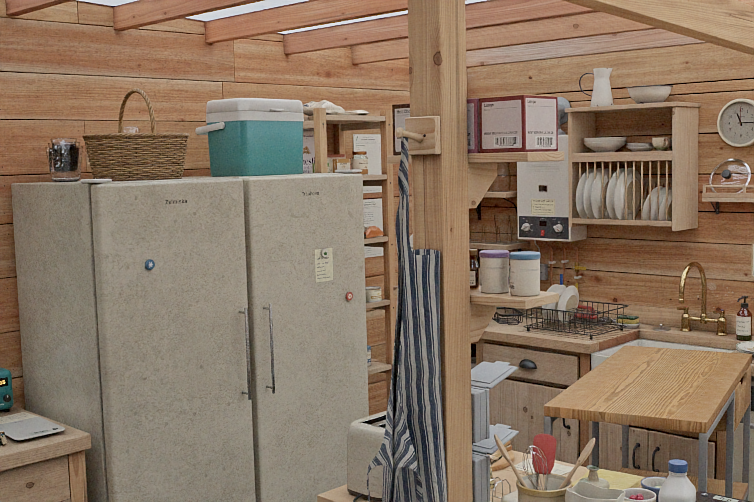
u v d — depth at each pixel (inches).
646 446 161.57
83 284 123.16
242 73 166.16
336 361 150.51
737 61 169.09
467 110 81.26
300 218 143.48
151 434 126.15
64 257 126.08
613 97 186.93
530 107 77.73
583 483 81.52
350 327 152.41
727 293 174.25
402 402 79.19
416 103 79.95
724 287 174.55
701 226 176.65
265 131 145.27
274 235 139.94
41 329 132.59
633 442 163.25
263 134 144.99
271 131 146.24
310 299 145.80
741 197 166.56
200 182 129.93
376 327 194.26
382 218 193.66
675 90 177.78
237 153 143.25
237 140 142.92
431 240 80.14
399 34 152.91
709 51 172.52
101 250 119.55
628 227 187.22
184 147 134.77
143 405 125.03
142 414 124.99
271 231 139.48
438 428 79.46
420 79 79.40
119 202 120.94
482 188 82.97
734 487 142.96
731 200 167.88
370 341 193.18
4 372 132.37
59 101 141.57
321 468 149.29
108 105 147.55
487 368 88.35
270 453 141.47
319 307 147.25
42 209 129.23
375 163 191.36
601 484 91.50
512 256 80.40
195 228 129.67
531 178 194.15
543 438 86.53
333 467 151.21
